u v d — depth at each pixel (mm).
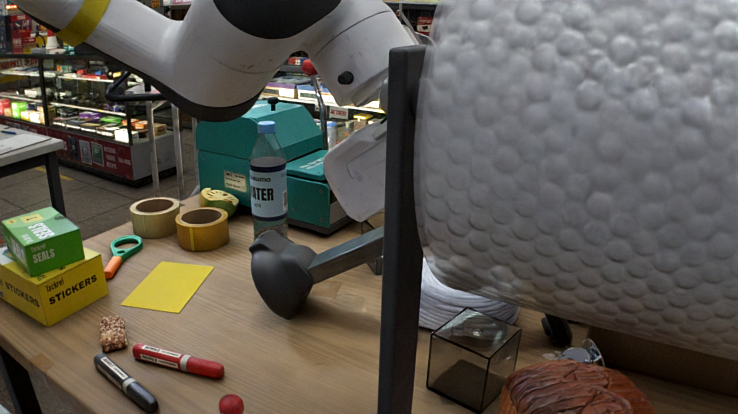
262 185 920
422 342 721
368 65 452
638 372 640
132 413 562
